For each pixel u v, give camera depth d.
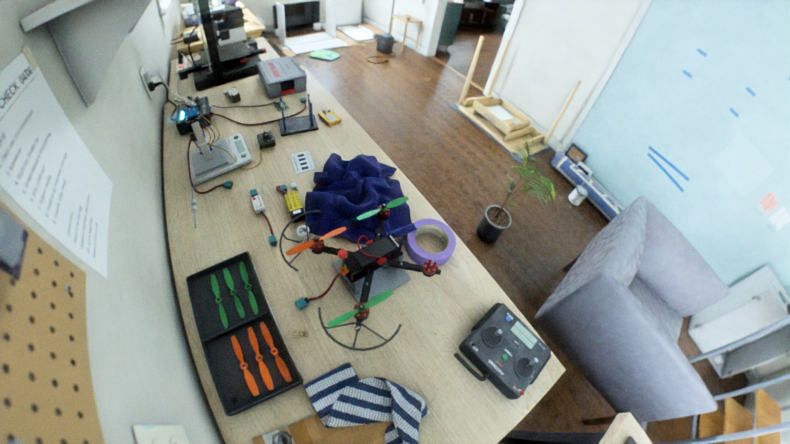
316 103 0.955
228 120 0.844
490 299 0.594
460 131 2.310
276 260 0.576
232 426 0.367
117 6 0.243
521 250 1.646
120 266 0.320
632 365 0.710
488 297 0.597
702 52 1.014
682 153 1.397
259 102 0.926
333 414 0.398
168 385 0.308
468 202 1.817
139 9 0.272
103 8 0.229
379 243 0.539
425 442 0.406
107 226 0.314
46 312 0.130
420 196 0.746
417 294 0.580
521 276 1.533
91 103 0.312
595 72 1.786
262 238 0.602
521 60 2.309
